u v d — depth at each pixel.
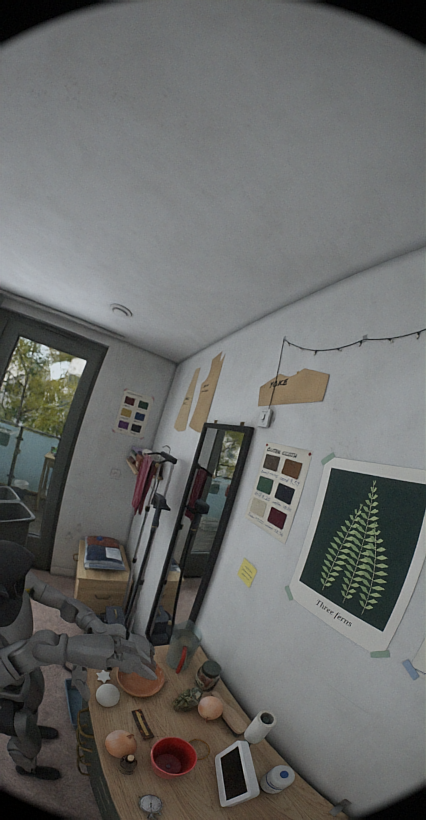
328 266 0.645
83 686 0.210
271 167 0.381
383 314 0.515
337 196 0.399
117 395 1.947
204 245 0.718
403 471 0.387
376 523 0.400
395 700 0.174
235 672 0.508
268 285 0.844
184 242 0.722
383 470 0.427
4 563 0.330
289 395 0.770
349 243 0.525
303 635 0.417
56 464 1.722
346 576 0.407
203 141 0.344
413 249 0.436
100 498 1.874
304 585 0.483
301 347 0.785
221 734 0.299
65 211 0.605
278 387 0.834
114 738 0.208
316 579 0.464
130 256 0.849
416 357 0.416
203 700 0.386
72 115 0.249
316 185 0.392
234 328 1.275
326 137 0.263
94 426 1.852
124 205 0.580
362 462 0.477
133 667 0.246
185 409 1.622
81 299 1.320
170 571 1.064
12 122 0.210
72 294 1.269
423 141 0.165
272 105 0.225
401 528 0.351
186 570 0.942
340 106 0.182
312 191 0.412
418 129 0.147
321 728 0.230
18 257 0.899
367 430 0.491
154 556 1.329
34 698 0.354
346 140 0.251
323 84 0.147
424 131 0.144
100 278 1.050
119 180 0.480
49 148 0.337
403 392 0.431
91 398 1.834
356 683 0.256
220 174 0.433
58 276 1.073
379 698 0.200
